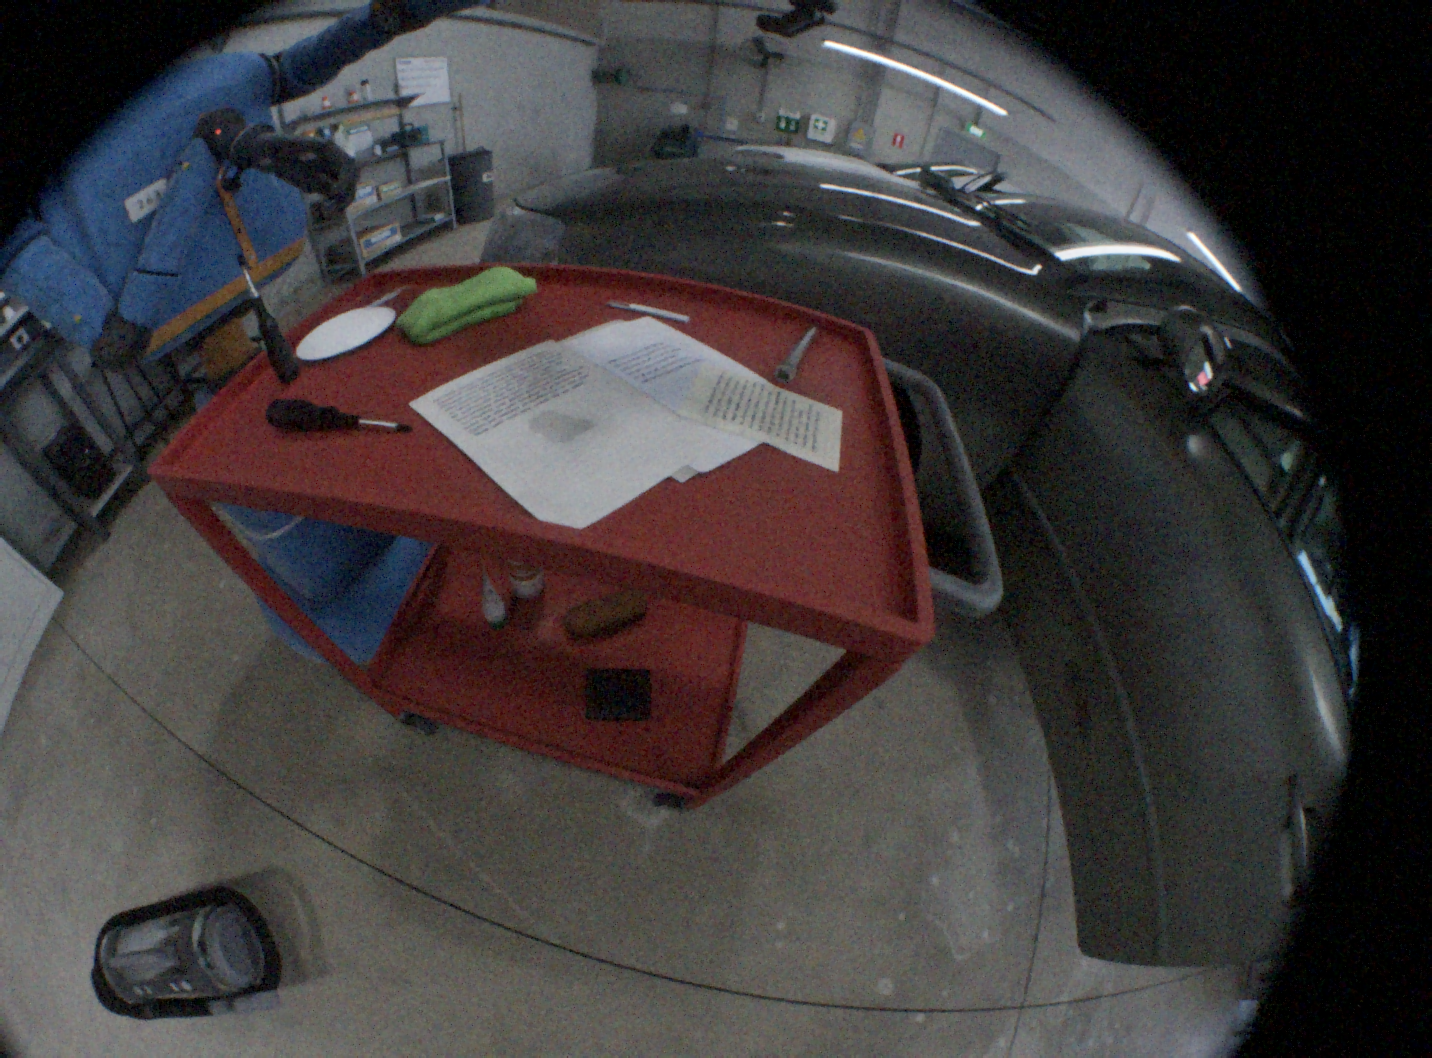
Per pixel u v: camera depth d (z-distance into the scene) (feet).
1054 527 2.135
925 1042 2.295
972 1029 2.284
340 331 1.222
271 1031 2.160
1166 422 1.156
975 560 0.897
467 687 2.682
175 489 0.961
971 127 7.590
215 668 3.460
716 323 1.339
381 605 3.238
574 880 2.932
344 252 7.246
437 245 8.629
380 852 2.922
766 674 3.651
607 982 2.624
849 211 1.860
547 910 2.832
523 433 1.015
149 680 3.347
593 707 2.597
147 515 4.385
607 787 3.227
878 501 0.978
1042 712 2.461
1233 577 0.892
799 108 10.659
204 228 0.949
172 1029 1.915
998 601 0.827
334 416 0.997
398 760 3.232
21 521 3.171
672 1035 2.455
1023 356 1.792
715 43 8.434
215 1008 1.751
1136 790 1.502
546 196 2.674
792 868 2.990
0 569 2.501
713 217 2.023
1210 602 1.048
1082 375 1.623
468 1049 2.337
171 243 0.773
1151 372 1.198
